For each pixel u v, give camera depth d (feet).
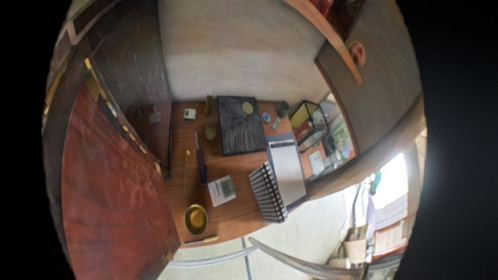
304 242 2.696
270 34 1.300
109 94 0.309
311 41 1.363
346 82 1.087
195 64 1.462
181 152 1.612
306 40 1.359
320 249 2.629
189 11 0.884
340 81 1.199
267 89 2.207
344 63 1.045
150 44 0.728
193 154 1.653
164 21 0.854
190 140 1.720
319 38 1.292
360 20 0.472
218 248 2.268
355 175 0.950
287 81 2.102
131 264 0.182
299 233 2.803
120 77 0.385
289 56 1.622
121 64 0.372
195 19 0.981
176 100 1.873
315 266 0.667
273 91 2.285
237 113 1.950
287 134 2.270
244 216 1.496
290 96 2.516
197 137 1.769
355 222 3.192
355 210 3.484
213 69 1.614
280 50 1.523
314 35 1.263
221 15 1.023
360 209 3.574
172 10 0.799
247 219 1.488
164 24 0.881
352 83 0.977
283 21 1.139
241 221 1.459
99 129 0.217
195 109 1.876
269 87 2.170
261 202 1.499
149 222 0.479
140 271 0.208
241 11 1.020
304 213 3.108
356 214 3.333
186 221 1.122
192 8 0.869
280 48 1.493
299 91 2.413
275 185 1.270
